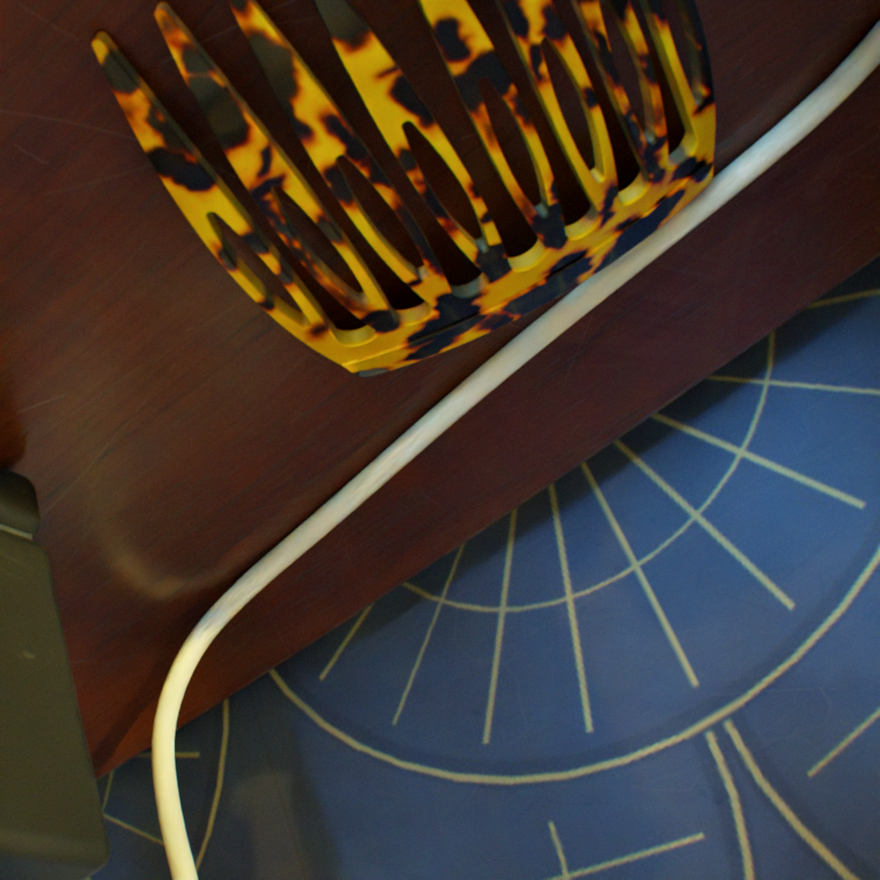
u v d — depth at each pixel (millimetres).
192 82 199
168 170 212
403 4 209
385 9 209
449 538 347
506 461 326
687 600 331
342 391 285
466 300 253
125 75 198
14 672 228
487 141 215
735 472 335
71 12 193
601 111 241
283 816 384
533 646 354
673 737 318
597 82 235
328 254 251
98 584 317
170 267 242
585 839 322
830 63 246
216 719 415
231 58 209
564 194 256
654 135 232
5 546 249
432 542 346
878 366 319
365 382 285
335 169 213
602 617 344
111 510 295
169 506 300
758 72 243
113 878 416
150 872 408
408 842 355
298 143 227
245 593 327
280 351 269
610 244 254
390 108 205
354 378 283
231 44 207
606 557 351
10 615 237
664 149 236
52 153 213
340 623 367
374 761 372
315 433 294
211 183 214
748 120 253
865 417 317
